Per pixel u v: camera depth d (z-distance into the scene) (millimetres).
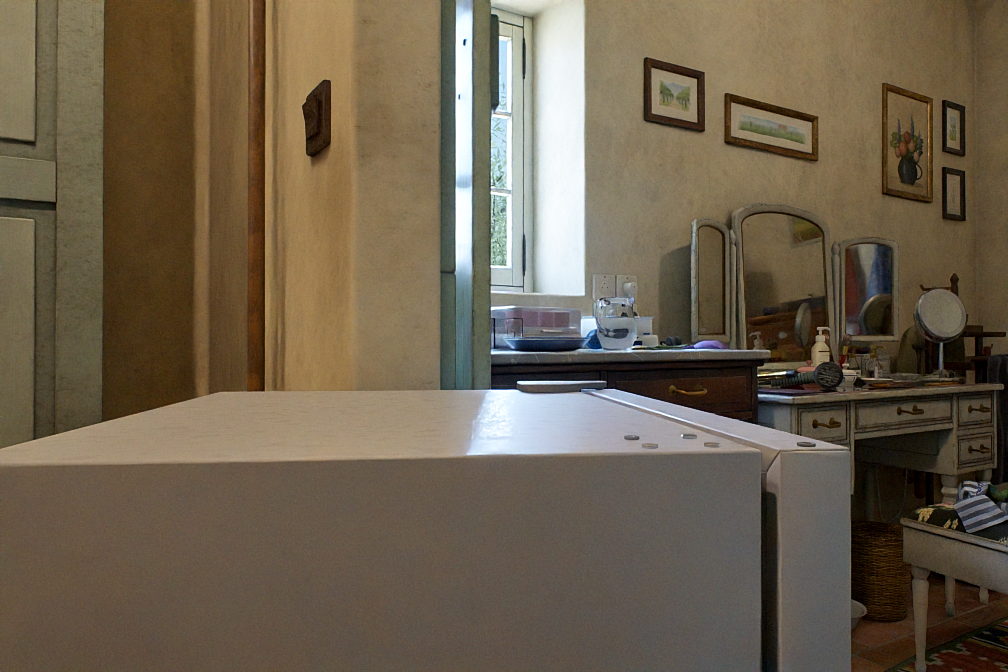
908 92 3106
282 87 1114
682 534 378
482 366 953
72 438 425
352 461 359
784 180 2701
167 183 1607
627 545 375
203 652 350
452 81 943
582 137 2224
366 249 860
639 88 2331
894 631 2285
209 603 350
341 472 358
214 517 351
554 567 370
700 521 379
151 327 1588
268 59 1190
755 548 383
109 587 345
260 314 1076
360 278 855
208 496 350
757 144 2601
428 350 901
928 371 2837
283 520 354
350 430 464
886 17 3052
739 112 2569
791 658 385
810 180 2781
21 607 340
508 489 368
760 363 1838
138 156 1577
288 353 1079
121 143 1560
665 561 377
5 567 339
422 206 898
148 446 393
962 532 1829
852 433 2090
